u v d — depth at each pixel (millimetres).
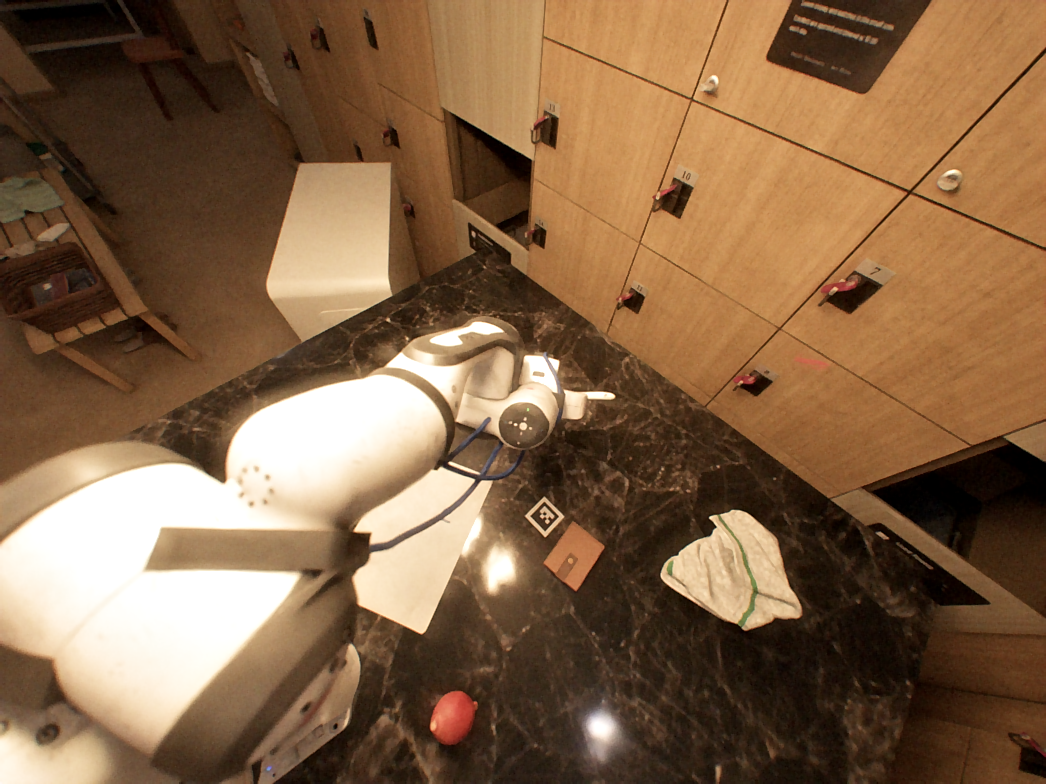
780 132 694
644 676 710
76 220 1857
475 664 698
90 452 211
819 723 693
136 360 1950
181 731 166
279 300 1166
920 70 541
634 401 1053
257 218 2663
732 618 750
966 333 672
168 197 2709
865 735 689
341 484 228
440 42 1150
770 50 638
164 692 169
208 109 3465
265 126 3381
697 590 775
